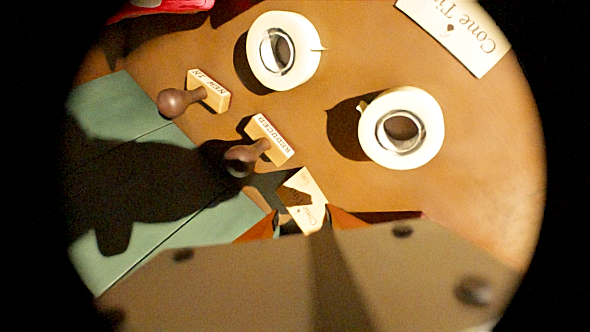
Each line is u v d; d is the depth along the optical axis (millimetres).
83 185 198
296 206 212
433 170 160
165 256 63
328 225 252
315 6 139
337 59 152
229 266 54
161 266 56
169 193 247
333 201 228
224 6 170
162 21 210
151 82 277
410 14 116
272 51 168
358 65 148
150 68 262
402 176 175
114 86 272
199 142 292
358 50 142
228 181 297
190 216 247
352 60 148
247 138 241
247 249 63
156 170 252
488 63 108
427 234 56
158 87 274
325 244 54
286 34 147
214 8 175
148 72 269
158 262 59
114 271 180
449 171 154
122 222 205
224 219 267
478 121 128
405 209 190
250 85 201
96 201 199
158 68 254
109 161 225
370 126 147
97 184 207
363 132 152
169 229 227
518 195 135
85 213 187
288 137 212
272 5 152
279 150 204
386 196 193
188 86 219
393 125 158
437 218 179
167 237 223
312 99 179
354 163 191
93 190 202
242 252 61
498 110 118
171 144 279
